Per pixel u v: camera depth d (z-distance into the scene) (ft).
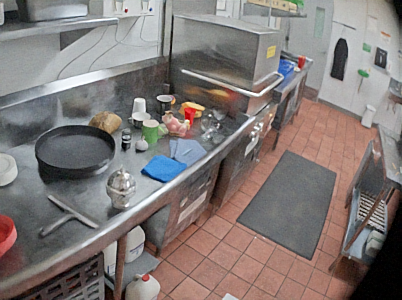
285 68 8.430
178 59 6.020
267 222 6.067
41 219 2.943
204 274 4.929
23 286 2.026
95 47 5.003
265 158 8.802
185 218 5.314
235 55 4.930
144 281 4.006
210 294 4.426
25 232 2.740
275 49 5.418
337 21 11.278
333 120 11.549
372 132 10.144
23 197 3.254
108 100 5.354
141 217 2.941
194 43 5.577
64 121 4.799
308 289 3.851
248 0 8.598
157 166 3.851
